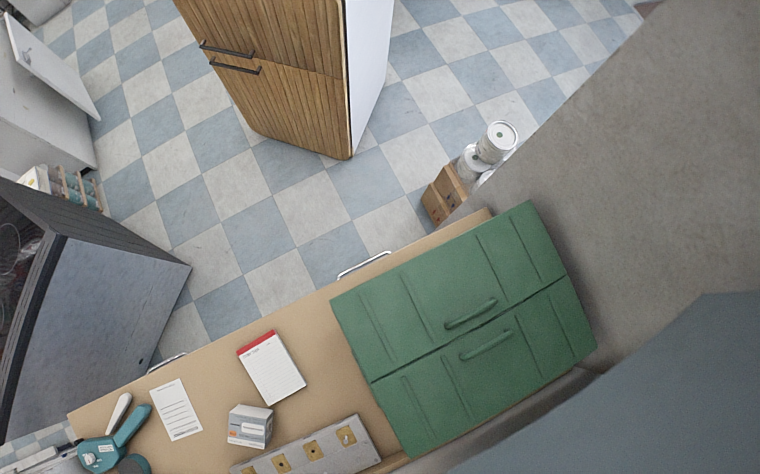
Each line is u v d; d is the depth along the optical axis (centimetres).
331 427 76.7
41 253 78.9
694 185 30.0
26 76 126.4
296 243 173.6
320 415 78.9
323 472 75.4
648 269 42.7
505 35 186.0
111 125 180.6
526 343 58.4
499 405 57.4
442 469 64.5
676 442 15.6
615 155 40.1
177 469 77.2
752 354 16.7
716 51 20.4
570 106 43.7
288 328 80.8
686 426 16.1
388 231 174.2
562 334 58.5
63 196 146.1
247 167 177.3
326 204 175.4
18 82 119.2
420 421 57.2
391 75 182.5
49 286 83.3
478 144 114.9
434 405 57.5
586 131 43.2
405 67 183.0
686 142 28.7
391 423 57.2
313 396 79.3
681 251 35.5
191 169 177.4
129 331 136.1
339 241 173.7
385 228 174.3
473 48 184.7
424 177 176.8
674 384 20.5
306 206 175.3
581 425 23.6
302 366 80.0
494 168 127.1
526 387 57.7
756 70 17.6
